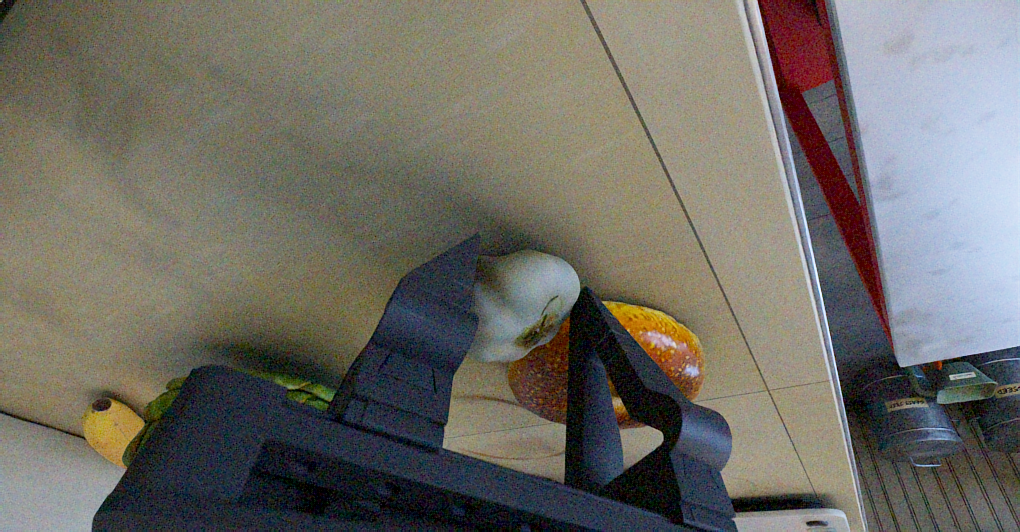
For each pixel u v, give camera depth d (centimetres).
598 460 15.3
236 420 7.3
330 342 25.2
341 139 14.6
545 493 9.5
